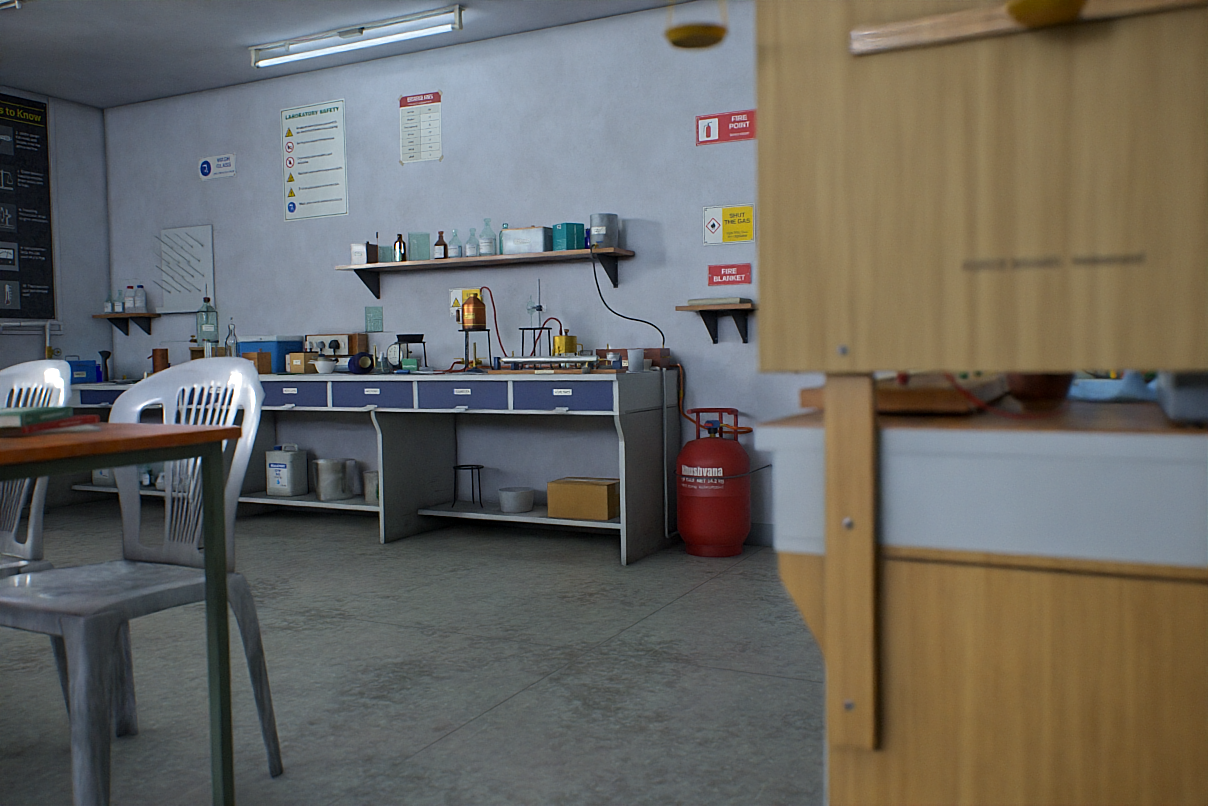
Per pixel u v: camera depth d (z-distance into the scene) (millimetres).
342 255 5455
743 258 4439
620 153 4681
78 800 1747
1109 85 803
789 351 931
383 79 5274
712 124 4470
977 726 910
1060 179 822
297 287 5610
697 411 4390
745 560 4159
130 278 6216
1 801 2001
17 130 5751
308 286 5573
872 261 893
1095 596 861
